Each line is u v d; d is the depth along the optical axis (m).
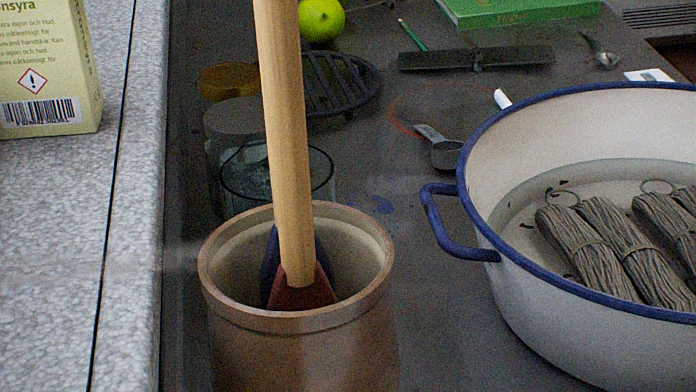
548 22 1.271
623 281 0.705
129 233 0.538
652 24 3.104
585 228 0.767
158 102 0.684
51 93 0.624
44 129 0.638
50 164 0.610
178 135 0.930
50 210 0.562
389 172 0.950
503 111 0.817
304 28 1.195
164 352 0.658
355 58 1.149
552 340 0.675
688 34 3.178
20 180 0.594
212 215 0.894
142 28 0.804
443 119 1.043
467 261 0.817
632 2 3.049
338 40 1.243
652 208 0.799
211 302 0.525
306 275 0.521
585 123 0.866
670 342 0.604
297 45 0.449
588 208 0.800
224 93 0.905
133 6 0.852
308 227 0.507
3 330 0.469
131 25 0.816
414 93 1.101
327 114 1.030
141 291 0.492
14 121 0.632
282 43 0.444
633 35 1.223
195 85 1.141
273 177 0.493
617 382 0.660
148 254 0.521
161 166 0.618
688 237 0.748
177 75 1.049
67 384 0.434
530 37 1.229
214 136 0.831
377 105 1.078
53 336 0.464
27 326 0.471
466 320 0.750
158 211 0.566
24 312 0.480
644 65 1.144
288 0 0.434
